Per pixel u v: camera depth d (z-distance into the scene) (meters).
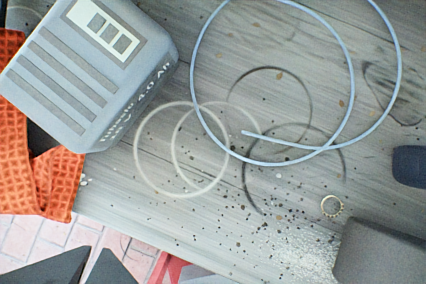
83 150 0.210
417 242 0.235
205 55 0.279
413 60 0.277
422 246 0.223
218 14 0.278
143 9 0.279
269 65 0.279
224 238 0.284
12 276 0.126
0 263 1.104
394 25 0.277
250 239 0.283
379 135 0.279
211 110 0.281
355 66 0.278
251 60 0.279
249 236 0.283
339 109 0.279
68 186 0.278
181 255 0.285
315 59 0.278
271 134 0.281
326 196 0.277
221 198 0.283
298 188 0.282
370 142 0.280
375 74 0.278
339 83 0.279
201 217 0.283
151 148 0.282
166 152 0.282
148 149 0.282
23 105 0.205
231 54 0.279
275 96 0.280
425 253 0.217
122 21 0.202
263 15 0.278
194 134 0.281
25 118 0.264
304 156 0.281
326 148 0.276
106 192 0.284
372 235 0.252
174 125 0.281
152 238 0.285
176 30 0.279
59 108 0.203
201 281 0.842
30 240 1.100
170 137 0.282
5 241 1.101
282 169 0.281
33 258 1.102
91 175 0.284
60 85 0.204
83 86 0.202
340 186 0.281
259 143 0.281
